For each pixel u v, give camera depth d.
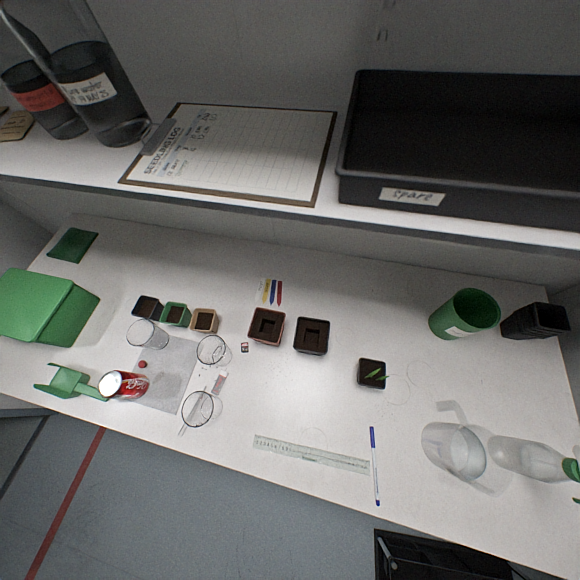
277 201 0.325
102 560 1.203
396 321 0.728
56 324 0.703
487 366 0.654
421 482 0.556
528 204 0.254
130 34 0.417
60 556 1.221
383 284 0.785
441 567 0.927
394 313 0.739
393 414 0.620
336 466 0.580
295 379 0.675
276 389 0.667
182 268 0.870
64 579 1.182
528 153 0.332
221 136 0.398
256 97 0.459
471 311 0.655
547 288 0.755
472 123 0.369
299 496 1.259
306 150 0.366
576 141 0.335
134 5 0.381
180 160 0.377
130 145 0.413
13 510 1.320
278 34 0.371
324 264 0.835
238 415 0.645
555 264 0.658
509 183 0.310
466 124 0.369
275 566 1.149
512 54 0.333
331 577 1.119
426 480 0.556
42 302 0.696
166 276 0.860
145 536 1.232
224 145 0.386
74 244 0.951
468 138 0.354
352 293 0.779
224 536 1.210
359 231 0.725
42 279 0.733
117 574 1.176
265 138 0.387
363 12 0.331
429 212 0.296
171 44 0.416
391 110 0.394
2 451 1.454
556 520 0.512
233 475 1.319
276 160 0.361
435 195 0.270
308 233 0.792
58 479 1.369
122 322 0.791
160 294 0.828
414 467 0.569
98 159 0.402
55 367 0.740
